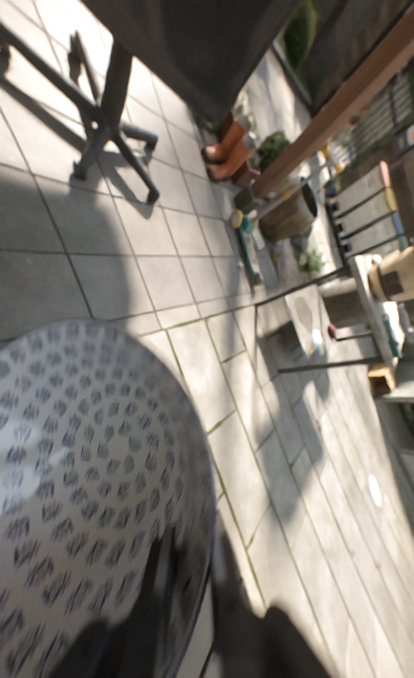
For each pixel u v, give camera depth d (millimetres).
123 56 867
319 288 2823
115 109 976
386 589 1970
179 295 1213
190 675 266
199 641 278
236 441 1255
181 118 1579
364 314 2040
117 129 1030
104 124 999
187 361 1149
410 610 2130
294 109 3558
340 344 2863
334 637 1416
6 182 806
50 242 843
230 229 1715
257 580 1139
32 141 896
